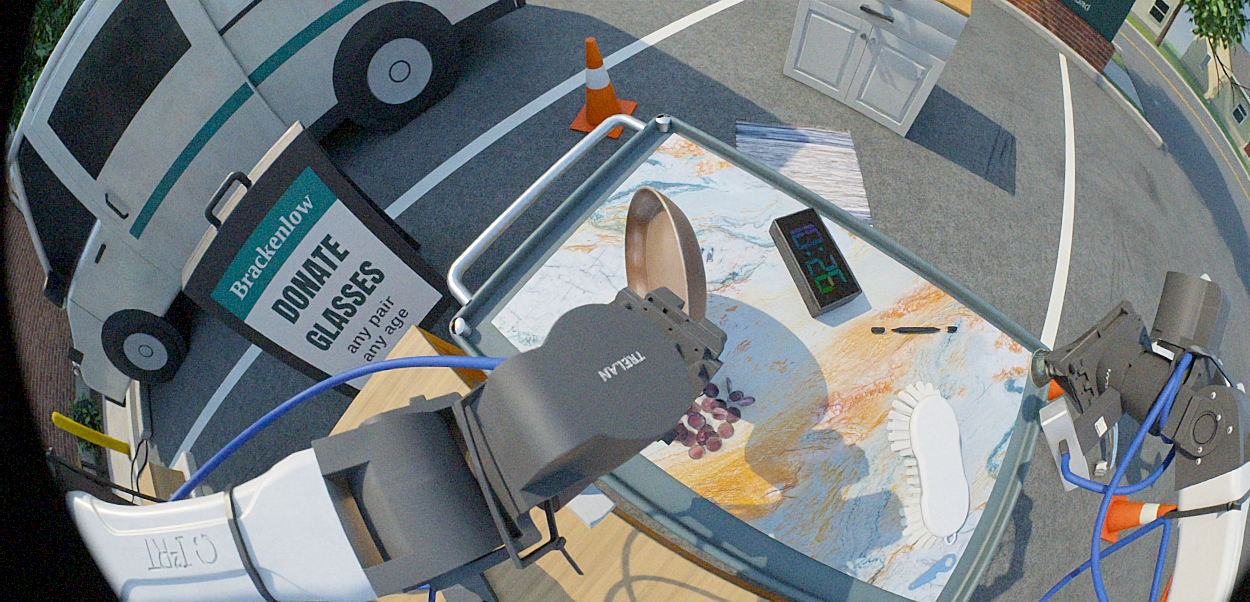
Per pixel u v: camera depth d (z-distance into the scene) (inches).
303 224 26.55
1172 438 2.57
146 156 20.77
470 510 4.27
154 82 18.05
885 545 11.87
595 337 5.22
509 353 17.39
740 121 71.79
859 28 60.80
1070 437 6.26
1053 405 7.30
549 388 4.21
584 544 12.38
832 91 75.16
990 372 15.93
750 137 69.35
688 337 8.61
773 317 18.36
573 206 21.62
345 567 2.39
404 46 62.13
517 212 21.00
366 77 59.01
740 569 11.52
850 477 13.98
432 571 3.10
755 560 12.24
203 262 16.96
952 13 46.77
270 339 24.48
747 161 22.90
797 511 13.33
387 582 2.60
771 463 14.63
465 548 3.65
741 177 22.92
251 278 22.08
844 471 14.16
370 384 15.46
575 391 4.37
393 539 3.21
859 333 17.75
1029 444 12.93
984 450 13.65
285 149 23.11
